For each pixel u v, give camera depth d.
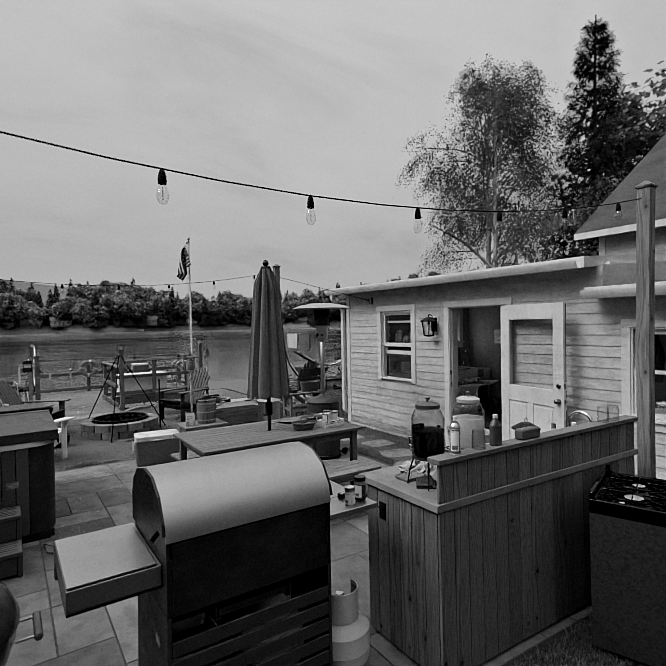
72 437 8.545
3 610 1.736
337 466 4.888
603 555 2.750
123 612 3.277
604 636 2.767
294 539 2.270
